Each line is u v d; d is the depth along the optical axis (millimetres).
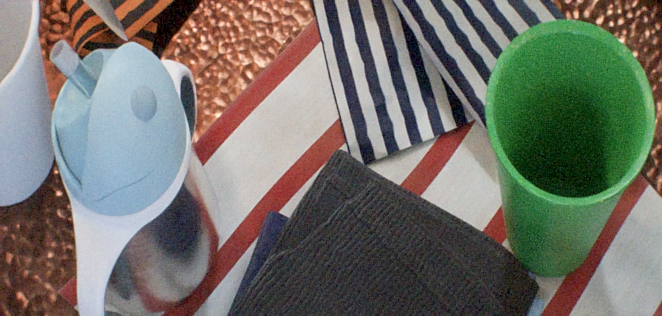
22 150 752
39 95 744
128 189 673
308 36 822
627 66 686
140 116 661
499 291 732
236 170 790
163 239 716
